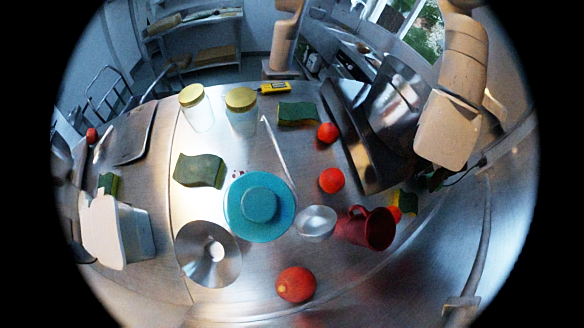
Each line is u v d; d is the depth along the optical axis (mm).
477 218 91
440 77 98
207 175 238
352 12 1185
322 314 114
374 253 249
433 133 127
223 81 1628
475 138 79
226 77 1677
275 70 504
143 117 253
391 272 156
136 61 1276
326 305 135
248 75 1773
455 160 113
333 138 331
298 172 312
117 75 800
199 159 247
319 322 96
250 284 184
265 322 107
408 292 84
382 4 888
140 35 971
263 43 1894
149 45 1465
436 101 108
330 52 1126
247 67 1867
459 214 161
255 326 95
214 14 963
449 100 93
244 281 184
